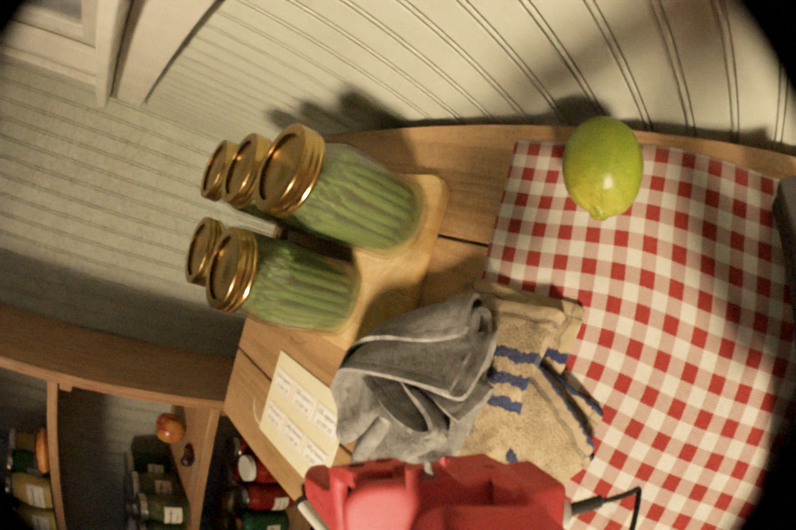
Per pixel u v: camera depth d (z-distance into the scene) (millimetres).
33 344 533
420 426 234
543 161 295
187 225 911
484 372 246
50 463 492
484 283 298
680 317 195
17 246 620
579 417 223
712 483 144
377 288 376
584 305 247
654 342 205
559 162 285
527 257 288
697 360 180
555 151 289
